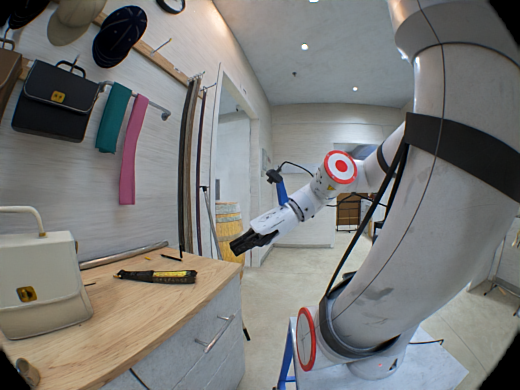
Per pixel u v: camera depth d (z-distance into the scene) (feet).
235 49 4.508
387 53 3.610
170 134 2.300
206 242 3.273
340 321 0.356
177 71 2.125
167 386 0.360
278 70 6.570
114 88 1.037
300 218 1.301
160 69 1.813
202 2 2.172
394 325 0.180
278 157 10.147
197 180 2.731
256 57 5.664
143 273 1.050
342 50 4.451
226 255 4.330
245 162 7.144
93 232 1.073
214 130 3.560
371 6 1.823
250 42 4.711
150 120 1.864
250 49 5.136
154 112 1.911
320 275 5.727
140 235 1.732
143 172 1.835
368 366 0.384
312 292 4.562
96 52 0.677
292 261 7.540
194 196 2.966
